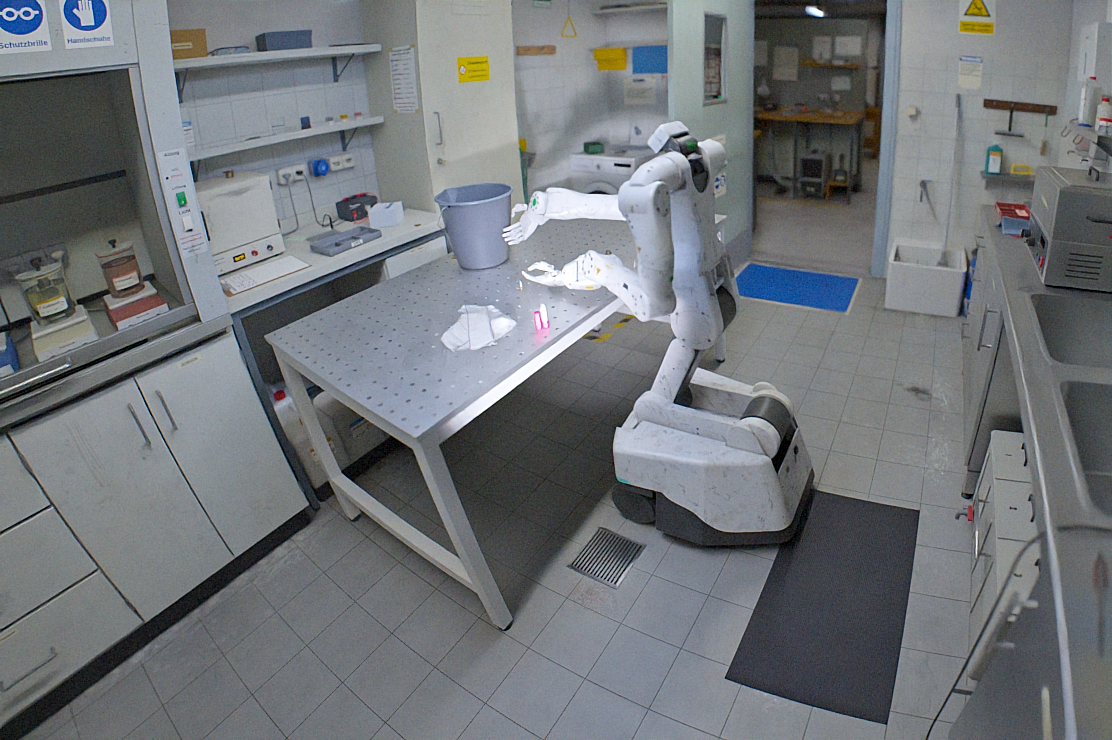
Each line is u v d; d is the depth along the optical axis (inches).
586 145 146.20
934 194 136.52
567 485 69.69
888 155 137.43
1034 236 63.54
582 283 59.25
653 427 63.36
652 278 48.67
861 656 45.56
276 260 57.53
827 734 37.32
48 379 25.32
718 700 40.85
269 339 46.00
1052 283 55.93
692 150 57.30
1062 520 25.04
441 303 58.96
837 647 46.80
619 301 66.09
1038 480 28.77
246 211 54.01
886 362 105.23
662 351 108.45
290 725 28.79
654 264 48.29
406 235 71.64
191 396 38.45
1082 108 78.04
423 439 36.64
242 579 41.69
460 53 83.61
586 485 70.12
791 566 57.96
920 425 85.21
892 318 124.00
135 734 21.99
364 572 48.50
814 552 60.10
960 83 126.36
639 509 62.54
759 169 257.45
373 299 58.37
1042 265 57.13
